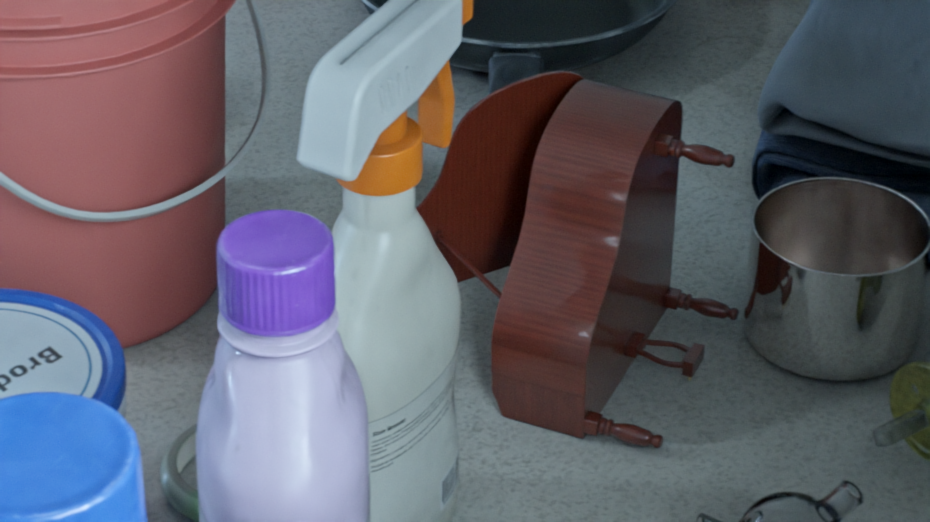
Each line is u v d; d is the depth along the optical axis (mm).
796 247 1176
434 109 948
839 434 1090
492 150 1113
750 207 1247
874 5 1311
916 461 1075
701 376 1125
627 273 1087
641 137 1066
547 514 1041
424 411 971
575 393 1071
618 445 1081
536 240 1075
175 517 1036
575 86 1099
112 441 654
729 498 1051
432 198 1108
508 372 1081
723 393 1114
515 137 1116
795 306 1104
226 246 786
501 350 1076
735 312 1150
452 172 1107
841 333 1104
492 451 1076
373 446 956
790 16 1421
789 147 1227
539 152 1071
